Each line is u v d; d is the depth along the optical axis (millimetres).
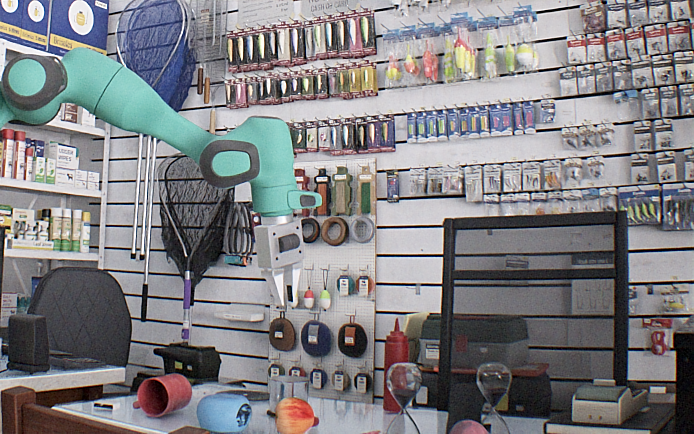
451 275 1996
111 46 4307
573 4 2853
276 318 3285
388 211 3141
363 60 3250
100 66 1530
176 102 3890
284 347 3219
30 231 3676
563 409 1716
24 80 1446
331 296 3188
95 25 4199
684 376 1012
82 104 1540
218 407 1498
